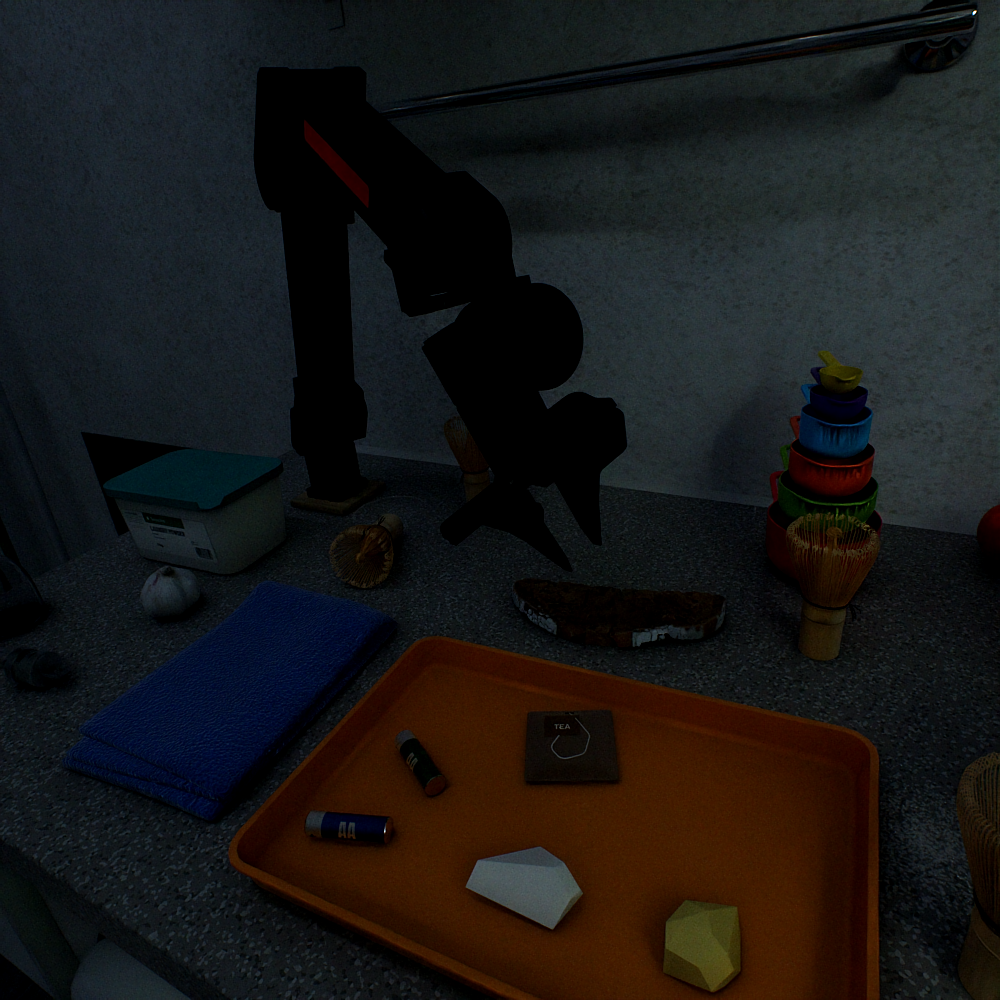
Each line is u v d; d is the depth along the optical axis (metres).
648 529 0.718
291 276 0.682
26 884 0.761
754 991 0.310
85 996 0.638
